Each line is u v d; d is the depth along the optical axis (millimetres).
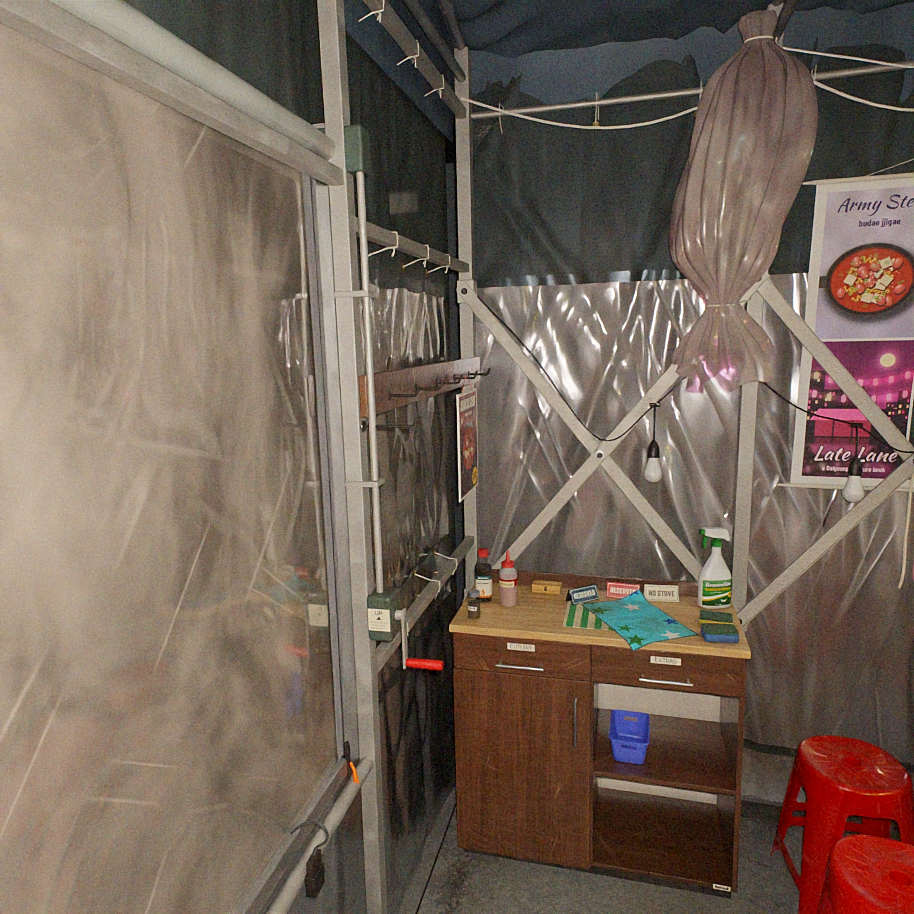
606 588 2437
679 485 2735
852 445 2281
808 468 2327
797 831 2477
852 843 1796
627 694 2500
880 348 2213
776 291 2198
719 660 1998
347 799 1466
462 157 2357
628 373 2703
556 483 3994
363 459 1481
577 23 2129
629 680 2075
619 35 2195
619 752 2206
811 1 2064
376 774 1609
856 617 2670
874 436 2180
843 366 2185
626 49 2257
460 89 2319
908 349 2195
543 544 4081
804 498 2634
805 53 2157
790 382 2572
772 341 2561
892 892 1648
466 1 2082
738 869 2309
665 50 2235
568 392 3882
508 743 2211
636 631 2095
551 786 2202
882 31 2101
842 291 2211
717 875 2180
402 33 1688
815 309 2230
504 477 4063
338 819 1415
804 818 2353
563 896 2207
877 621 2655
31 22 671
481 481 4102
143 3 920
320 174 1275
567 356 3846
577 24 2134
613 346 2698
